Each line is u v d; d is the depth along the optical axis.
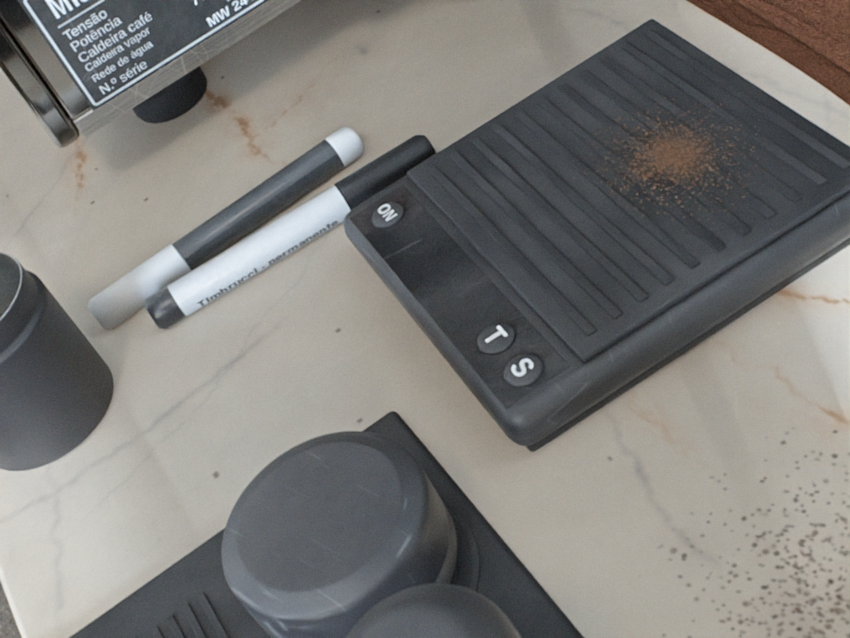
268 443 0.478
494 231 0.473
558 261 0.451
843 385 0.410
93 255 0.595
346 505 0.383
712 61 0.496
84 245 0.603
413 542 0.370
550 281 0.447
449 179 0.503
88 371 0.509
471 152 0.509
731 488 0.399
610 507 0.409
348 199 0.541
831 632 0.358
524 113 0.513
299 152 0.594
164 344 0.536
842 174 0.434
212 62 0.673
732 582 0.378
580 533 0.406
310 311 0.519
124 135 0.655
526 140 0.502
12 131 0.695
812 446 0.399
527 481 0.427
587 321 0.428
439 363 0.476
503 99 0.568
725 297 0.425
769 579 0.375
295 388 0.493
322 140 0.594
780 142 0.454
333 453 0.399
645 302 0.426
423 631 0.285
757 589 0.374
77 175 0.645
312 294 0.525
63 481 0.502
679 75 0.497
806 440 0.401
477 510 0.420
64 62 0.563
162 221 0.595
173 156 0.627
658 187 0.460
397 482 0.383
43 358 0.487
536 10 0.605
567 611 0.390
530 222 0.470
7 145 0.687
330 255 0.538
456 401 0.460
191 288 0.534
